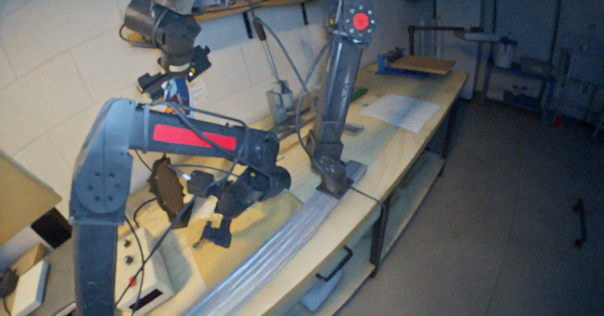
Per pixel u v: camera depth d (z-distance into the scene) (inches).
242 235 18.65
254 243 17.71
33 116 15.51
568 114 63.36
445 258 39.40
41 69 14.87
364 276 35.71
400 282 38.34
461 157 64.15
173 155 31.02
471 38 44.90
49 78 15.93
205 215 21.55
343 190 19.14
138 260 14.08
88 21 17.14
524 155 55.47
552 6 49.41
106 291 6.58
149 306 12.41
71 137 19.80
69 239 14.36
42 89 15.62
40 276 9.72
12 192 8.39
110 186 6.38
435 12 85.93
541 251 30.26
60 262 11.88
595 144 44.42
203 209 22.41
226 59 31.96
